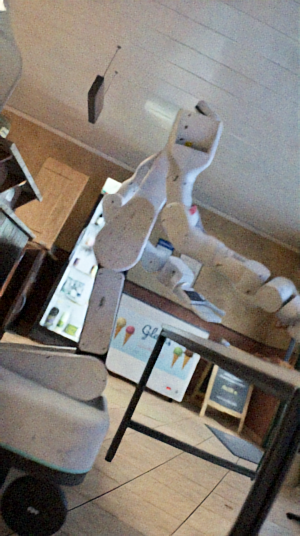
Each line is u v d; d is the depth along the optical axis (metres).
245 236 5.334
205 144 1.201
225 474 2.589
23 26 3.193
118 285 1.310
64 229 5.017
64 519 1.034
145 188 1.359
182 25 2.454
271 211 4.588
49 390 1.178
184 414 4.075
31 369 1.205
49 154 5.099
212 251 1.176
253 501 0.668
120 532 1.293
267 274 1.151
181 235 1.187
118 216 1.281
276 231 5.126
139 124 3.981
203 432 3.619
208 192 4.872
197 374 5.038
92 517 1.319
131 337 4.318
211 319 1.303
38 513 1.028
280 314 1.107
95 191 5.126
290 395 0.725
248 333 5.190
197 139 1.193
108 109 3.971
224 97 2.970
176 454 2.554
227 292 5.214
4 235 2.486
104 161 5.187
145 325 4.353
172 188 1.209
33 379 1.203
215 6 2.191
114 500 1.531
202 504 1.879
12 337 3.918
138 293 5.051
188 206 1.227
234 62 2.570
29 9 2.928
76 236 5.028
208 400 4.394
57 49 3.330
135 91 3.435
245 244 5.322
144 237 1.286
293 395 0.717
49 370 1.212
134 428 1.950
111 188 4.495
